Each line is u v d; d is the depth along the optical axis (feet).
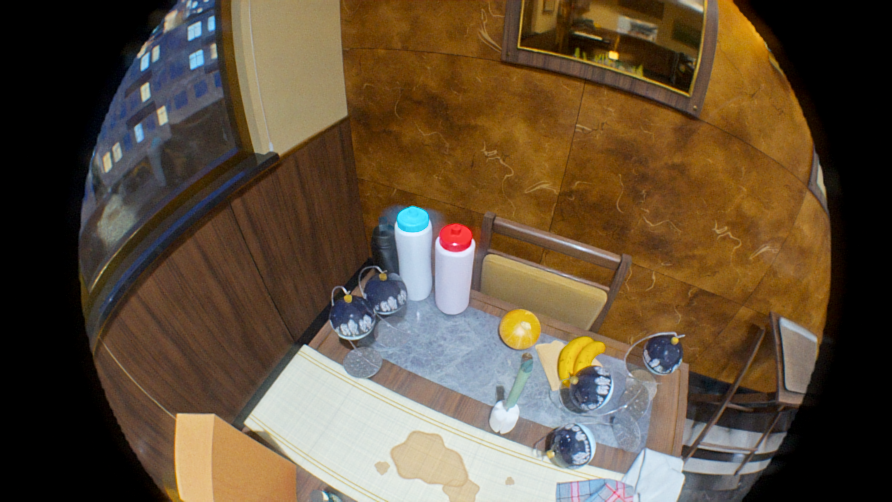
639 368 2.418
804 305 2.845
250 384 4.014
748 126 2.320
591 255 2.810
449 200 4.626
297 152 3.732
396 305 2.270
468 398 2.256
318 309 5.177
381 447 1.965
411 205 4.978
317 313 5.180
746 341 3.763
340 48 3.705
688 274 3.687
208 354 3.201
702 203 3.092
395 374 2.363
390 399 2.215
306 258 4.548
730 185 2.798
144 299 2.245
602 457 1.924
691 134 2.733
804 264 2.612
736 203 2.865
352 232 5.445
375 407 2.165
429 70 3.527
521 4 2.600
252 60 2.641
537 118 3.404
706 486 3.340
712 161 2.770
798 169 2.126
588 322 3.119
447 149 4.124
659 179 3.195
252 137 3.222
